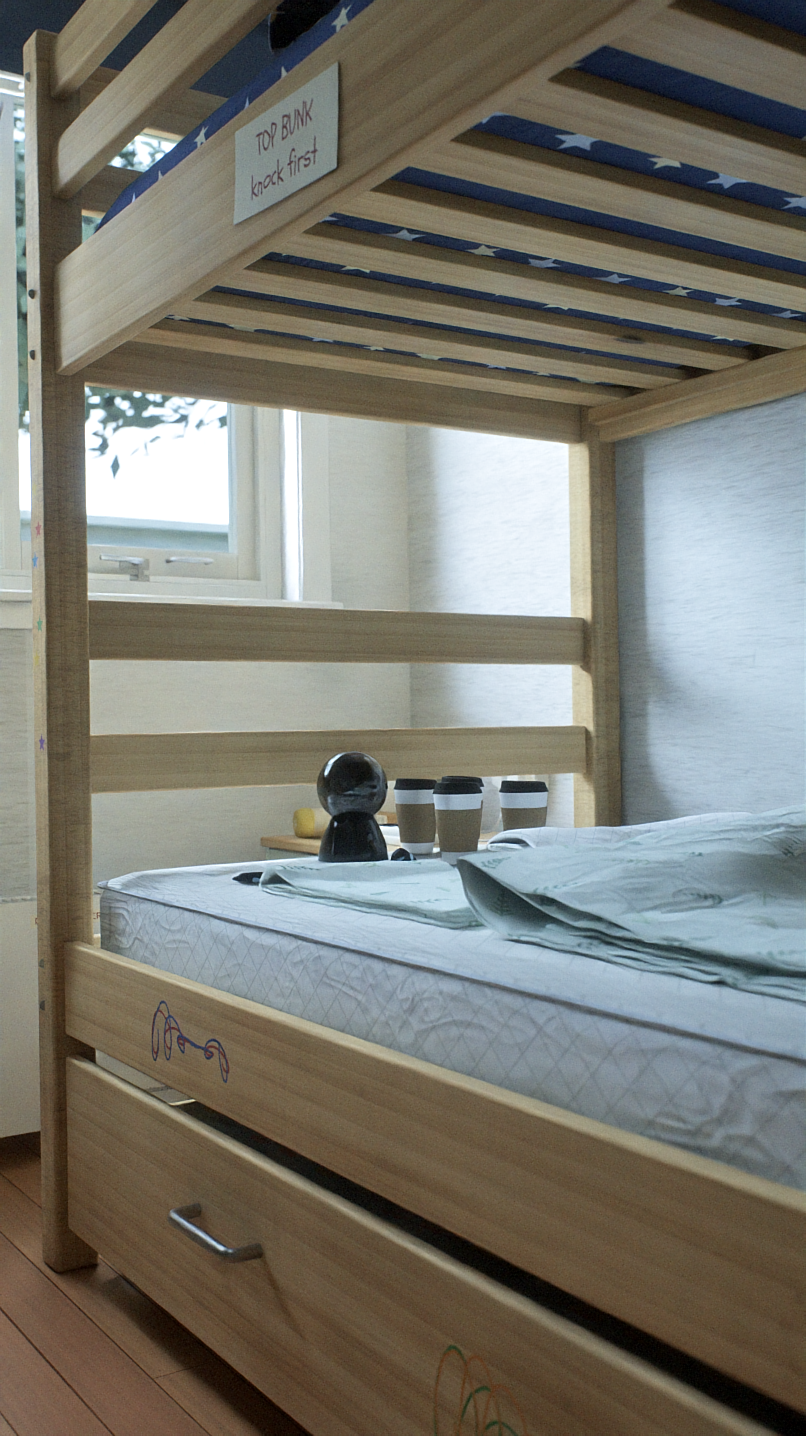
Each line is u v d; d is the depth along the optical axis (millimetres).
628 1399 924
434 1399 1115
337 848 1911
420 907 1336
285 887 1548
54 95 1833
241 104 1441
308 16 1454
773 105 1226
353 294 1691
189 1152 1503
